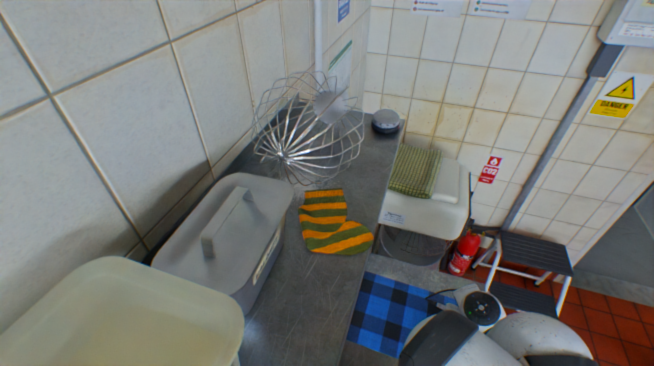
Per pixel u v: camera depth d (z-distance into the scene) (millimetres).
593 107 1362
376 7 1384
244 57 539
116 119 333
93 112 308
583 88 1303
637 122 1349
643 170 1466
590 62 1263
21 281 278
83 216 321
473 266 2121
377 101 1667
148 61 355
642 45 1105
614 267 2176
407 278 1091
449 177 1242
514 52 1327
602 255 2251
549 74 1340
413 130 1710
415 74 1515
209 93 468
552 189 1672
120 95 331
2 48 233
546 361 321
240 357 347
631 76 1250
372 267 1123
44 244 290
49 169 281
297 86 785
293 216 507
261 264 369
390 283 1073
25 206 269
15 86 245
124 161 353
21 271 277
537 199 1739
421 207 1192
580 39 1230
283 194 401
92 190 324
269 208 386
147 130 374
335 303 396
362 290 1052
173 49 388
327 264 439
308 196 539
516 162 1639
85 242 329
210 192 402
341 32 1048
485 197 1839
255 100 602
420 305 1015
